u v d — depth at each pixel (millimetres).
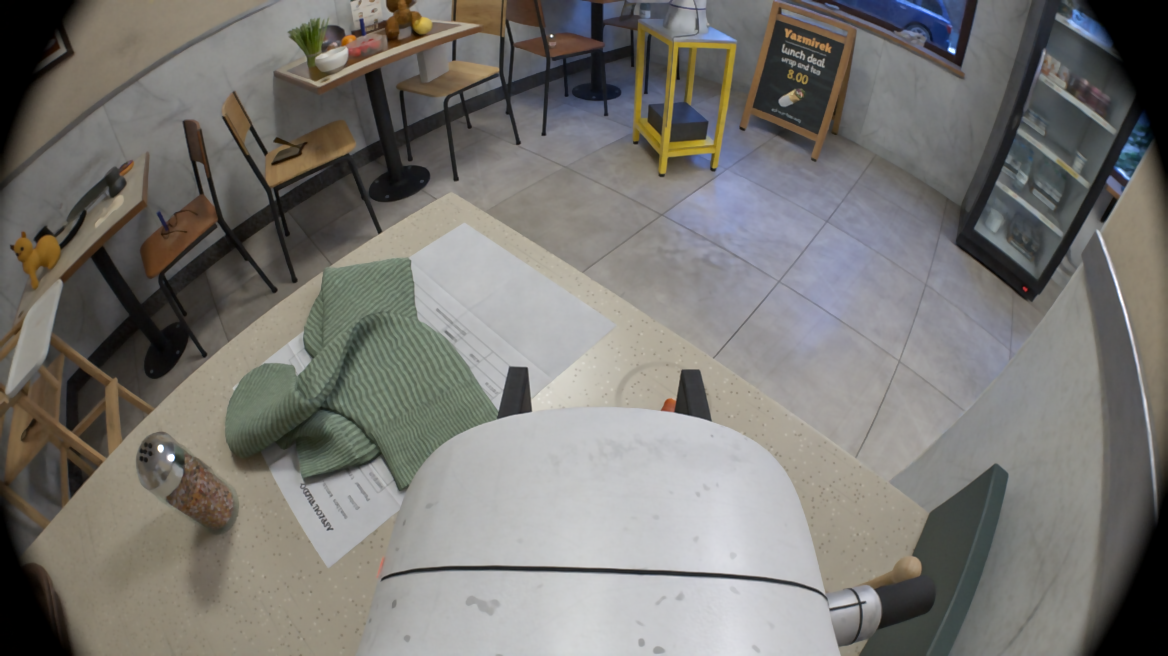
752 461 70
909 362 1439
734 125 2529
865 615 58
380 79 1697
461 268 379
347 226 1944
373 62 1351
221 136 1545
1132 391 86
